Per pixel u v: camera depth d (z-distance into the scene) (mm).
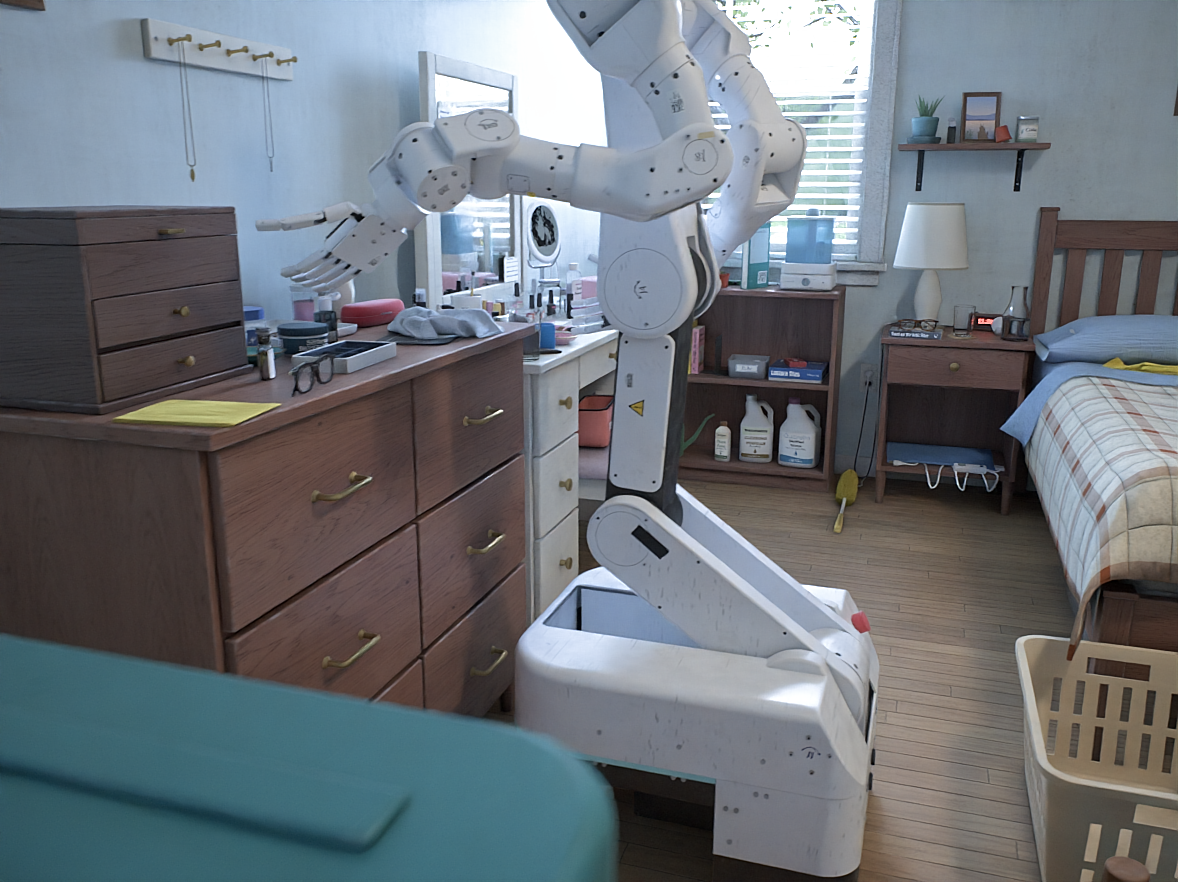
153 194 1682
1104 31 3454
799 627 1660
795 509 3637
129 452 1183
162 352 1307
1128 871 1381
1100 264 3623
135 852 236
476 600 1905
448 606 1788
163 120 1690
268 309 2003
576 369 2420
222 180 1842
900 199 3784
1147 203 3532
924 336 3498
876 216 3808
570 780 265
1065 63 3513
